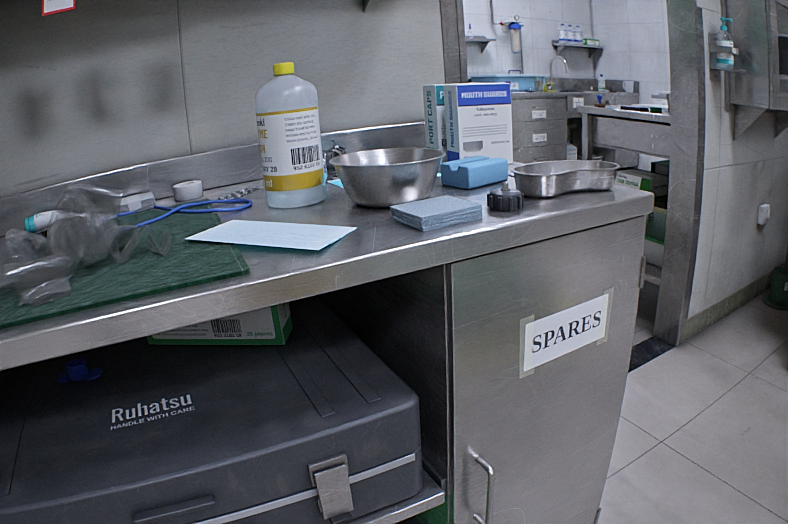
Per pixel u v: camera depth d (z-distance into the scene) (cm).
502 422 69.1
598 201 65.6
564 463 79.8
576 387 74.6
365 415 60.5
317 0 92.7
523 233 59.3
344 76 100.1
